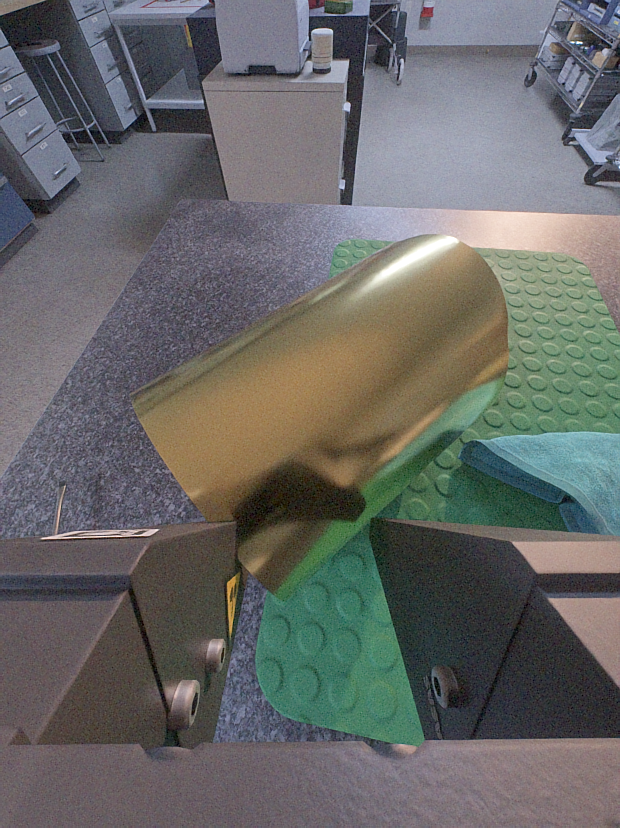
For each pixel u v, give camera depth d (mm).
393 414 114
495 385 148
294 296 316
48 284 1855
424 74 3722
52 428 244
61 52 2394
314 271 336
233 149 1590
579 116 2521
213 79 1391
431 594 66
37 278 1887
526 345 273
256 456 95
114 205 2313
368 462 112
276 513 97
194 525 75
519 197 2229
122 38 2472
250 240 369
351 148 1844
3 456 1284
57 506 195
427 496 208
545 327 283
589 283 312
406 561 82
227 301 315
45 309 1742
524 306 298
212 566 68
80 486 219
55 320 1694
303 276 332
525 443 208
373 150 2685
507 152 2602
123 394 259
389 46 3627
